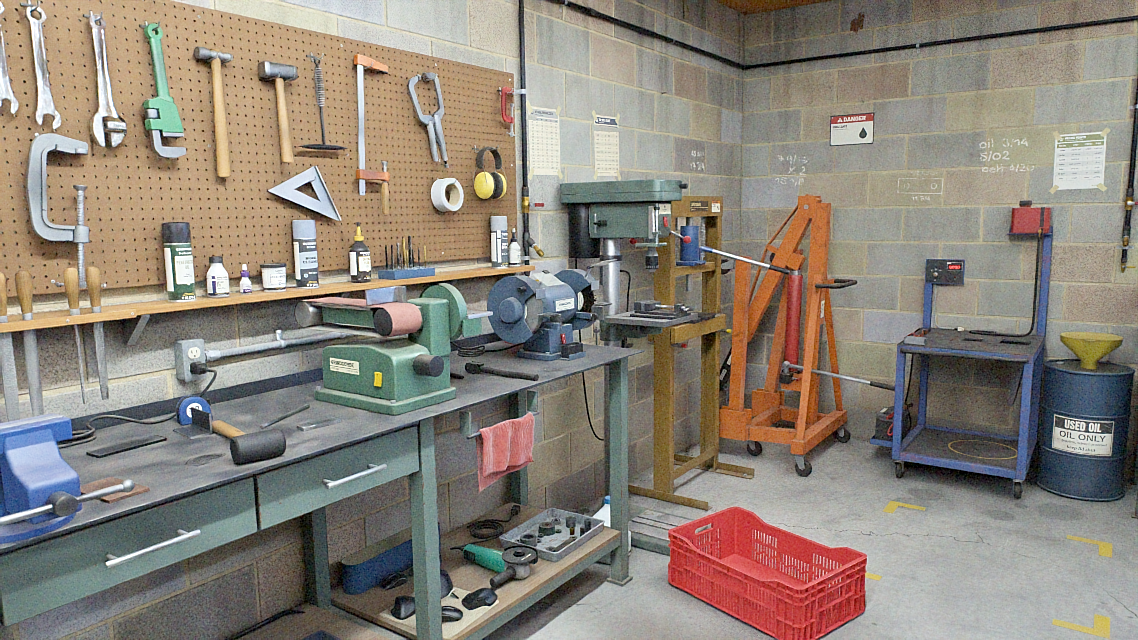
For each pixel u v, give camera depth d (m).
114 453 1.689
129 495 1.428
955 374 4.402
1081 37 3.871
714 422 4.150
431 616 2.098
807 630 2.505
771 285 4.418
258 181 2.189
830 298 4.763
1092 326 3.994
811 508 3.661
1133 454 3.961
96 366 1.893
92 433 1.797
